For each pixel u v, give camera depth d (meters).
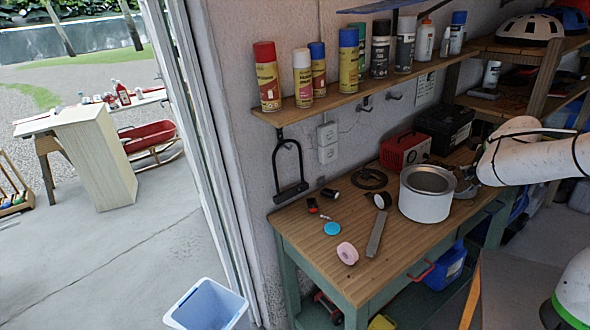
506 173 0.793
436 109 1.552
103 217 2.680
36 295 2.027
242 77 0.951
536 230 2.126
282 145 1.117
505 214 1.528
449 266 1.486
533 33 1.358
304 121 1.165
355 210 1.198
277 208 1.255
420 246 1.016
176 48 1.045
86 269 2.180
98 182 2.625
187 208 2.682
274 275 1.405
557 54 1.230
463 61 1.681
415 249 1.007
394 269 0.947
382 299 1.006
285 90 1.063
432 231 1.069
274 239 1.314
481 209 1.266
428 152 1.428
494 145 0.862
